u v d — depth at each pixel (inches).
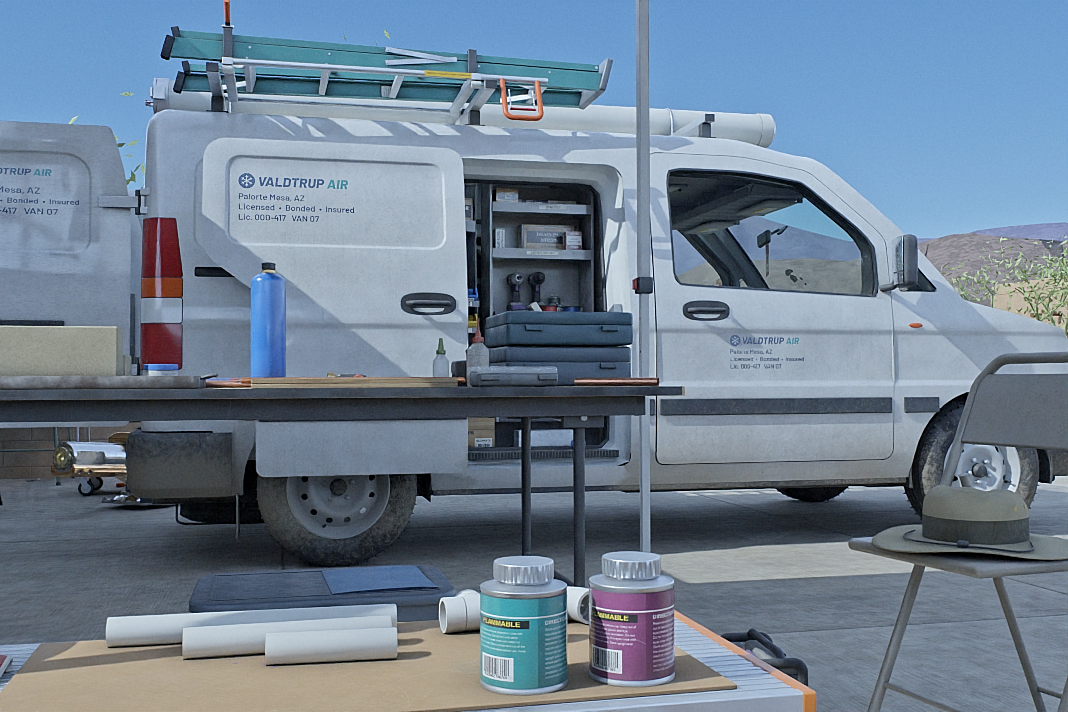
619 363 98.21
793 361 189.38
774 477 189.71
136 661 36.48
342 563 171.67
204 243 160.63
